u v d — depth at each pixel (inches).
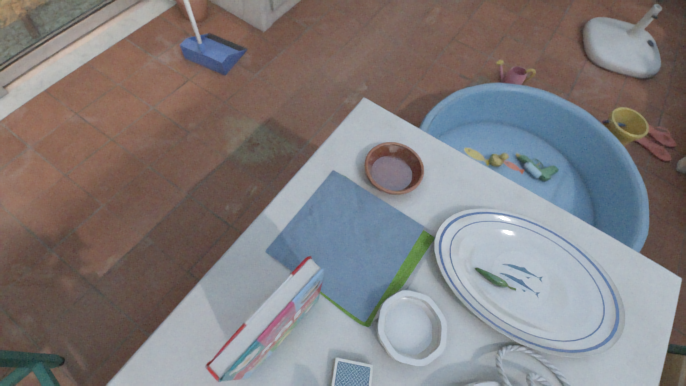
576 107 62.11
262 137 64.27
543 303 24.25
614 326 23.14
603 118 72.36
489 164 64.57
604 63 77.99
